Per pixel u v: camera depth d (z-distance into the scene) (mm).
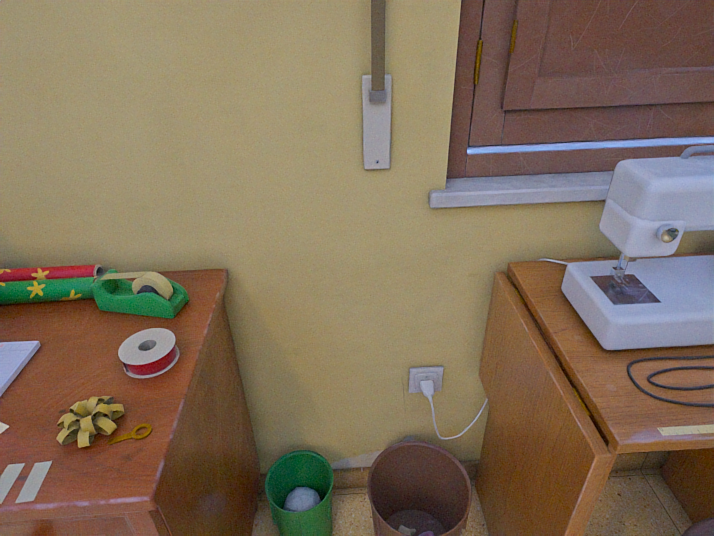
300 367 1120
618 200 694
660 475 1392
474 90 852
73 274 872
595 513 1301
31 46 726
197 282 898
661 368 714
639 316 707
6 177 832
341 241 941
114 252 924
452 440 1302
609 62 828
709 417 637
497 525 1178
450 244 961
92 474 562
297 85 778
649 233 656
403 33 745
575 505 682
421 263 981
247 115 799
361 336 1079
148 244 919
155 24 719
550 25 792
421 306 1043
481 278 1011
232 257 946
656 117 897
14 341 767
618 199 694
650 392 675
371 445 1293
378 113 798
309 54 754
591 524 1276
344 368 1130
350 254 959
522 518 1002
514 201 894
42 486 551
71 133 798
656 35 804
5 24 708
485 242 963
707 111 897
